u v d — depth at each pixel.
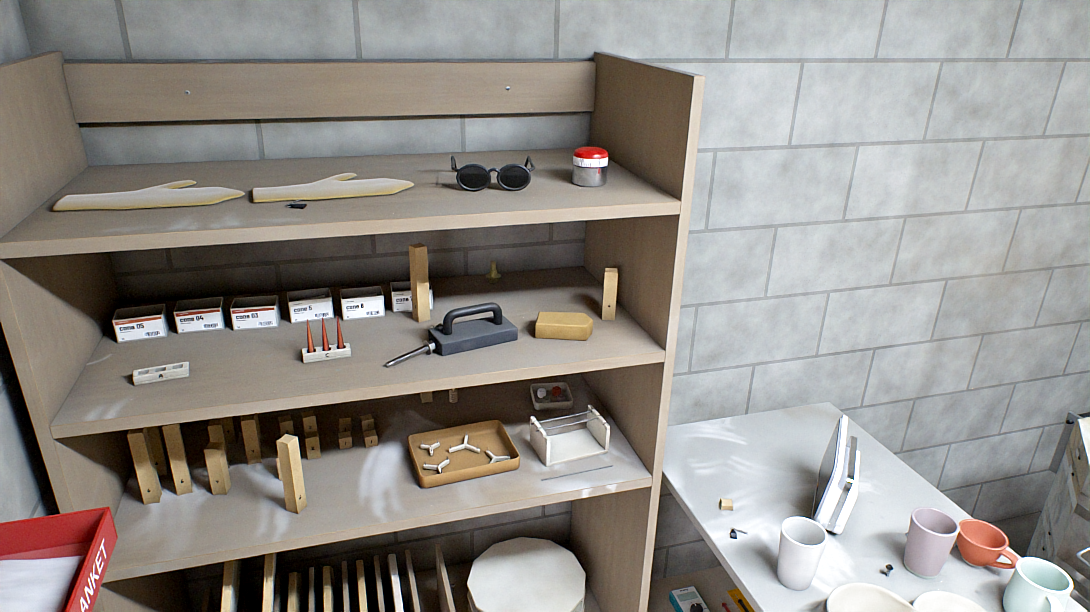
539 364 1.246
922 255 2.002
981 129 1.888
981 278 2.103
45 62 1.161
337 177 1.251
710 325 1.887
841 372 2.091
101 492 1.224
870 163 1.829
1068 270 2.195
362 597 1.588
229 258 1.468
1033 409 2.414
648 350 1.305
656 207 1.183
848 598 1.263
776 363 2.005
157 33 1.279
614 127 1.437
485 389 1.710
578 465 1.445
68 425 1.048
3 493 0.993
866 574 1.381
